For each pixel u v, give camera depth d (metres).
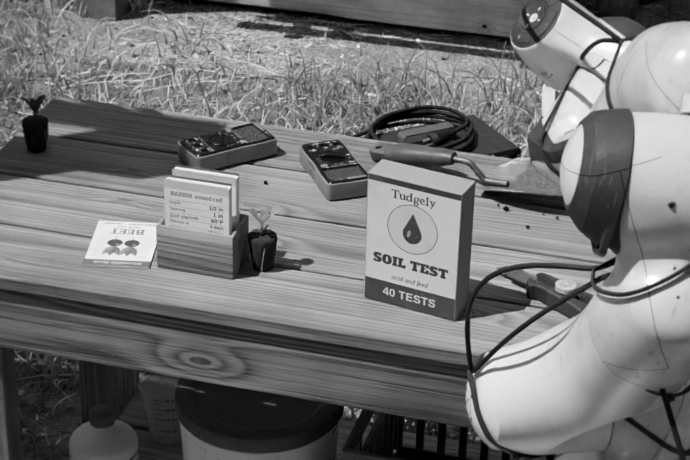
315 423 2.366
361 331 2.077
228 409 2.397
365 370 2.100
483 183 2.415
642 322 1.447
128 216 2.312
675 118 1.439
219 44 4.367
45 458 2.884
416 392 2.095
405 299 2.117
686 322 1.439
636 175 1.410
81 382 2.799
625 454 1.703
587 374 1.567
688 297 1.439
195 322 2.134
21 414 2.966
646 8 4.675
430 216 2.049
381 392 2.109
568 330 1.616
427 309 2.109
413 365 2.078
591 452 1.769
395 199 2.061
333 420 2.388
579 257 2.242
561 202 2.371
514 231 2.298
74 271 2.185
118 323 2.166
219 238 2.151
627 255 1.453
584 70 1.818
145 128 2.545
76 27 4.417
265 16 4.573
